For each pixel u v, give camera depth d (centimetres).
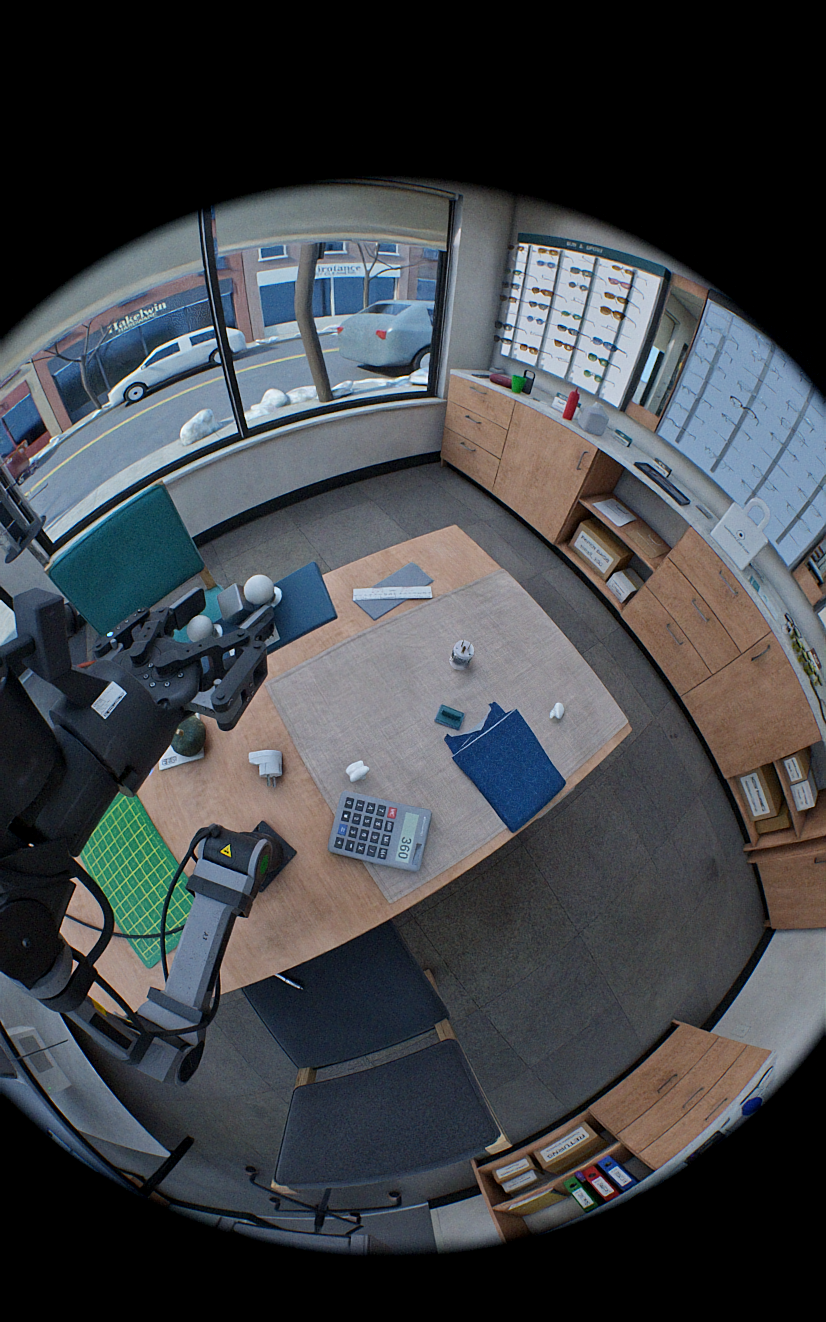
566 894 114.4
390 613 67.2
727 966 88.0
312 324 163.2
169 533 77.3
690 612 109.9
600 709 60.6
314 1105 37.1
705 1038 51.5
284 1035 57.6
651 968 97.4
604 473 121.7
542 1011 95.5
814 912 49.2
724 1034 53.4
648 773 131.9
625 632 159.7
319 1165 18.4
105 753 13.2
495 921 111.6
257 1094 76.0
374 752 57.2
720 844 116.9
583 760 57.1
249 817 53.0
